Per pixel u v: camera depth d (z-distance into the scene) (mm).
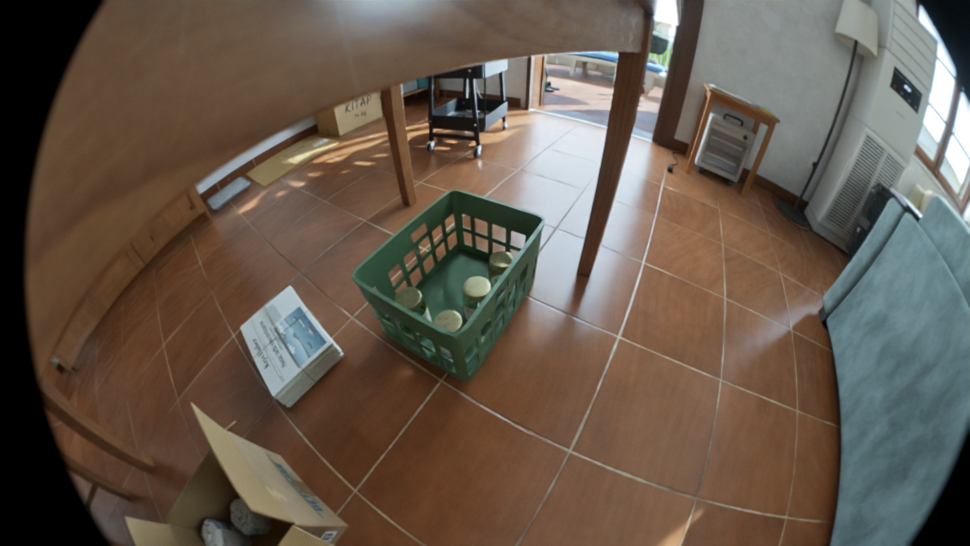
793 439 475
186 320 666
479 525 429
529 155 1496
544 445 553
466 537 409
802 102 1034
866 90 573
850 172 866
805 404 538
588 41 193
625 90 505
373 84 69
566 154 1530
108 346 442
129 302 647
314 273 870
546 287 864
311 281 845
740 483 434
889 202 394
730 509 395
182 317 670
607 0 192
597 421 589
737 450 496
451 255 941
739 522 365
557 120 1968
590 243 809
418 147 1568
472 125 1374
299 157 1557
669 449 528
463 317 778
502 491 482
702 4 1020
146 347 534
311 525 285
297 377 557
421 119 1954
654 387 641
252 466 304
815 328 730
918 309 226
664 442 541
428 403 610
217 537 200
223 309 727
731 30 1053
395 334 730
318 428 532
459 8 79
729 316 789
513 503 464
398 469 497
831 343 621
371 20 56
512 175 1330
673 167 1540
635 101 509
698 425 560
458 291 840
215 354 606
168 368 517
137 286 727
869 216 721
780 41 895
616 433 567
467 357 696
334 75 57
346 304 791
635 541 389
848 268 615
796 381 598
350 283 848
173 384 488
